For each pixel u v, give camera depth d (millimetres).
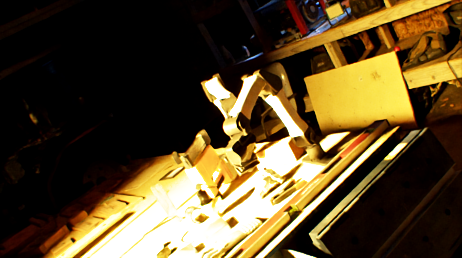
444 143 4181
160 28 7999
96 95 10295
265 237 1844
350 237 1823
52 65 10723
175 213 2444
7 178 6739
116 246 2547
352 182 2072
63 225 3286
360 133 2333
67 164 6053
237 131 1959
